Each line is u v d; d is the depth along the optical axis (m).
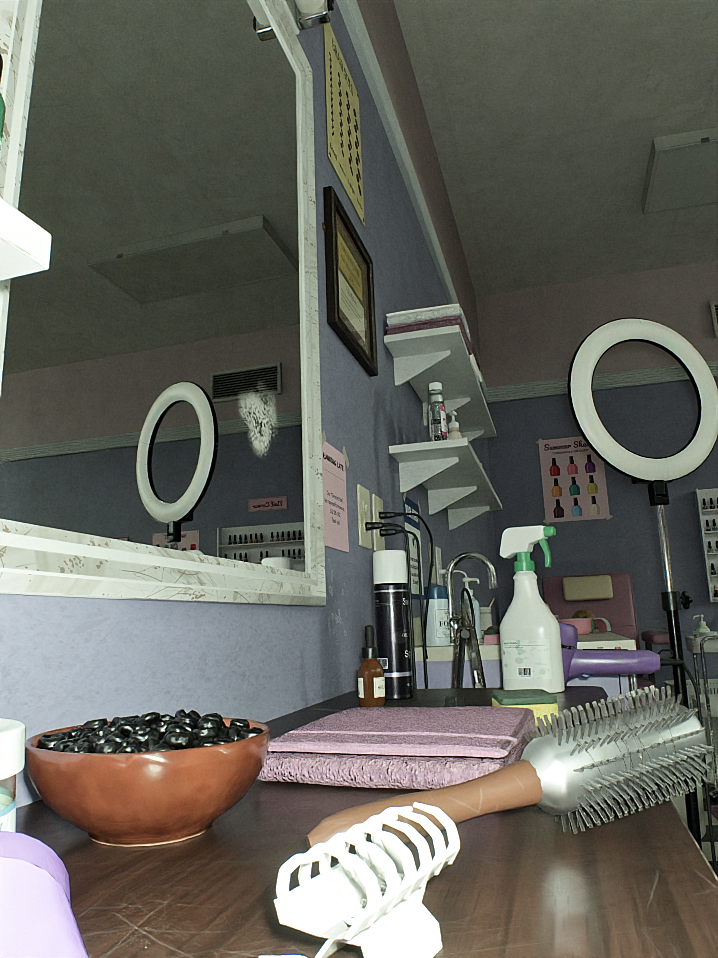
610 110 3.217
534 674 1.086
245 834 0.401
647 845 0.349
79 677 0.554
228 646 0.812
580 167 3.647
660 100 3.150
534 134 3.382
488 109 3.202
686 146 3.354
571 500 4.649
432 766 0.486
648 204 3.852
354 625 1.318
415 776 0.486
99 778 0.354
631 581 4.028
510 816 0.417
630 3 2.613
